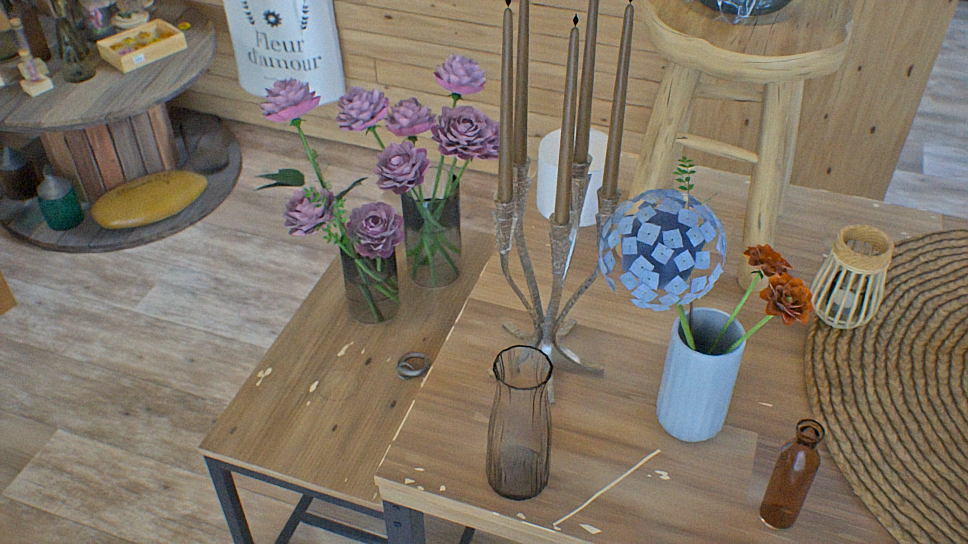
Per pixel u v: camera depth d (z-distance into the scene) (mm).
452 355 1287
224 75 2990
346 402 1556
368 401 1558
